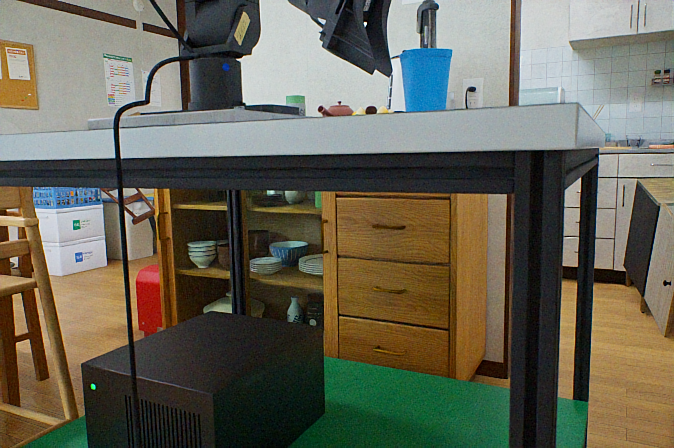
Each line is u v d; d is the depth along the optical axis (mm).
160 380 937
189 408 907
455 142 420
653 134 3505
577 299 1248
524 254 416
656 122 3489
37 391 1924
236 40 629
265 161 515
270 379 1028
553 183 401
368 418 1209
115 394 989
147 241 4459
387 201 1634
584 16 3300
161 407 937
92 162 626
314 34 2134
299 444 1107
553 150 399
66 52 4133
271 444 1040
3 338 1729
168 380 937
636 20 3177
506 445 1087
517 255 419
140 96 4779
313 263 2023
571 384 1889
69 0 4136
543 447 428
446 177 442
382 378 1420
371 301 1701
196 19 652
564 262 3340
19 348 2365
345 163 477
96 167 624
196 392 895
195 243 2225
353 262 1714
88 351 2311
